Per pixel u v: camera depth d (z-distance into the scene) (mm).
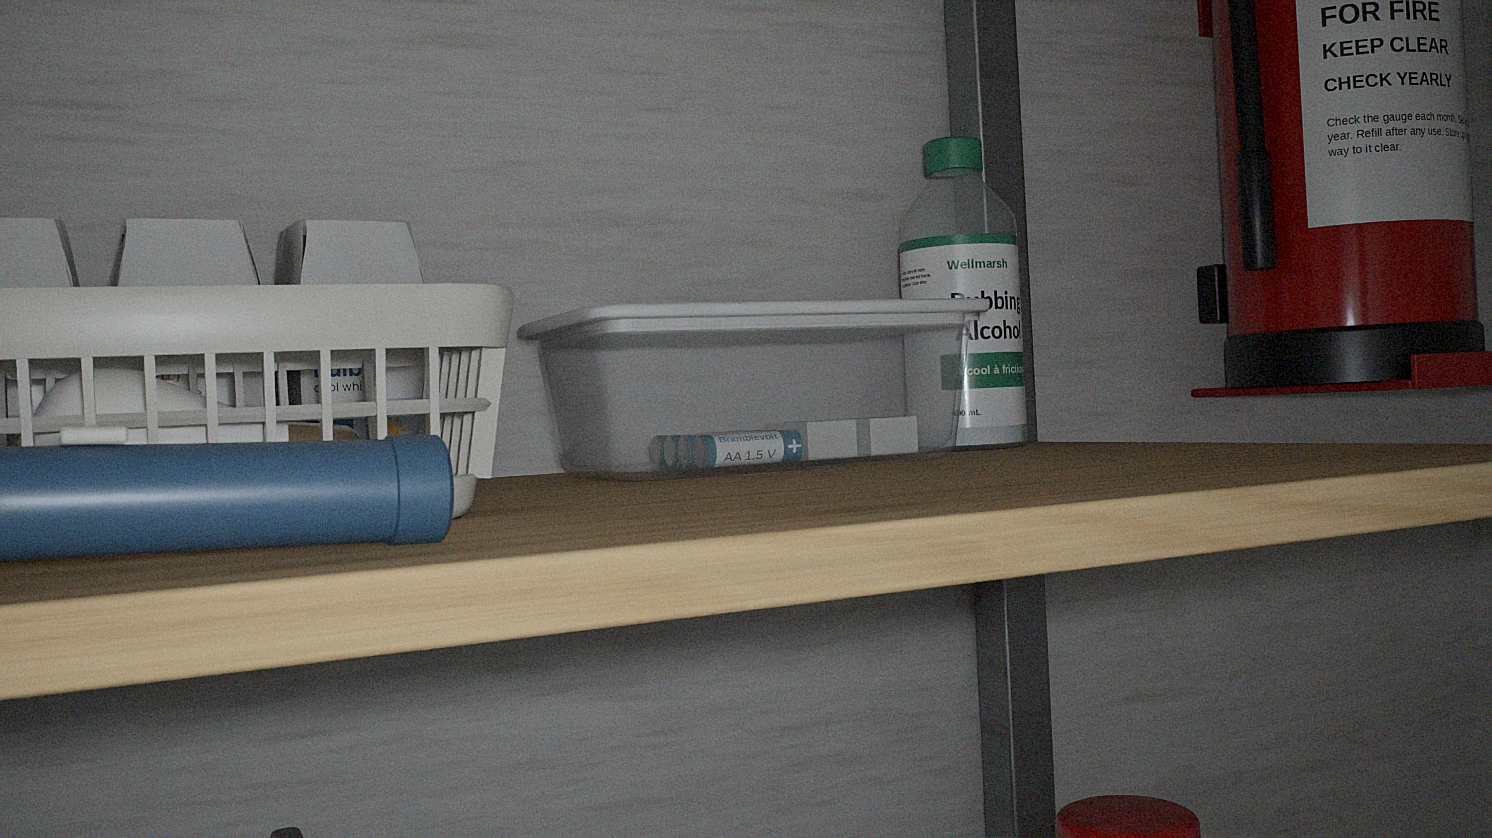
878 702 805
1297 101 787
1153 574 896
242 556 323
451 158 702
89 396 348
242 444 314
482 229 708
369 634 276
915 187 822
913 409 673
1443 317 773
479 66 709
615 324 557
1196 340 915
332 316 370
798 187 788
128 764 631
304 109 671
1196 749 909
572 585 295
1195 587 911
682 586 306
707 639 758
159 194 642
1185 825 585
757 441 595
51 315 340
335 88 677
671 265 753
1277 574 943
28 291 338
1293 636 949
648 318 559
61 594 262
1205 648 914
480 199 708
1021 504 358
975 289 701
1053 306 865
